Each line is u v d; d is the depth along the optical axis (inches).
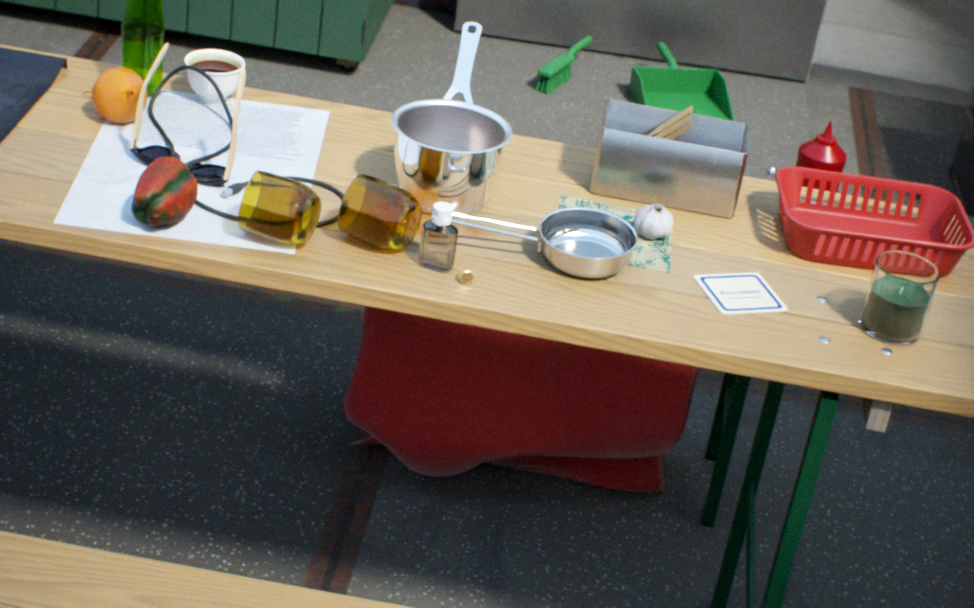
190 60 97.85
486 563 114.74
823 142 113.63
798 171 95.37
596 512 121.04
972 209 166.55
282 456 121.75
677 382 117.36
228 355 131.64
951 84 198.74
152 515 114.33
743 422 133.13
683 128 93.06
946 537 123.83
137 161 90.88
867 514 124.99
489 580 113.30
